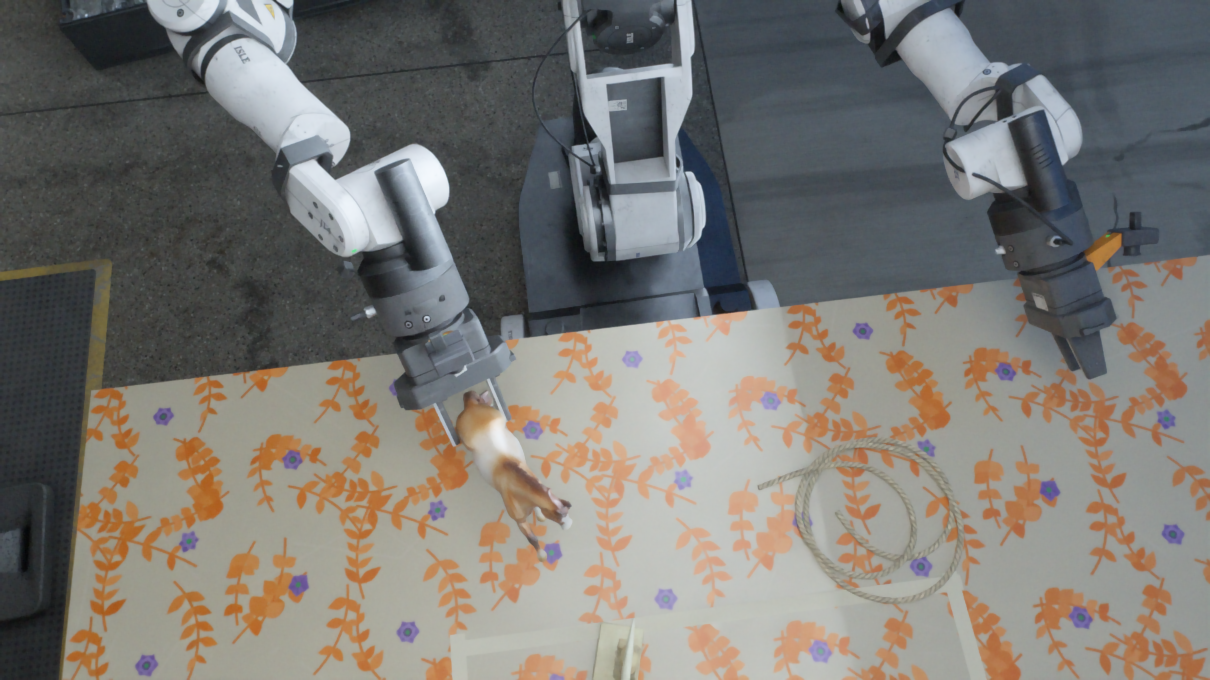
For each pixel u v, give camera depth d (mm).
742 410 1064
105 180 2139
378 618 986
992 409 1056
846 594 982
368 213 755
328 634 981
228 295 2016
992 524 1006
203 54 807
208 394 1089
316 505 1034
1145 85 2163
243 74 794
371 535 1020
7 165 2162
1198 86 2158
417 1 2318
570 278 1822
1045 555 992
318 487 1042
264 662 972
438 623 982
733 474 1035
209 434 1070
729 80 2200
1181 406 1052
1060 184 834
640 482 1035
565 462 1046
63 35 2306
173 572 1010
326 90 2220
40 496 1805
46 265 2057
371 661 969
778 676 953
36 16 2332
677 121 1236
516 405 1073
